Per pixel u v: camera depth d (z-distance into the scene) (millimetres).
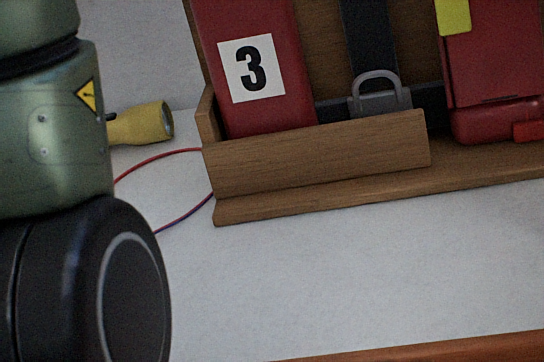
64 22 392
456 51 829
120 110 1174
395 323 705
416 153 865
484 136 871
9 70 381
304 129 869
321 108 909
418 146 861
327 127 862
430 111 900
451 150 890
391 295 737
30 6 378
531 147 861
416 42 901
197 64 1134
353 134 861
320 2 890
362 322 715
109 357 376
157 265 435
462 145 894
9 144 374
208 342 738
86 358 361
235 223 885
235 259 834
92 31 1125
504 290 710
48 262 367
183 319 772
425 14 886
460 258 759
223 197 907
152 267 423
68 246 369
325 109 908
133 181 1018
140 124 1067
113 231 394
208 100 903
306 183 891
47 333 359
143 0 1100
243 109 878
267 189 898
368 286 754
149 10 1105
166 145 1081
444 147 898
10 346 364
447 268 751
